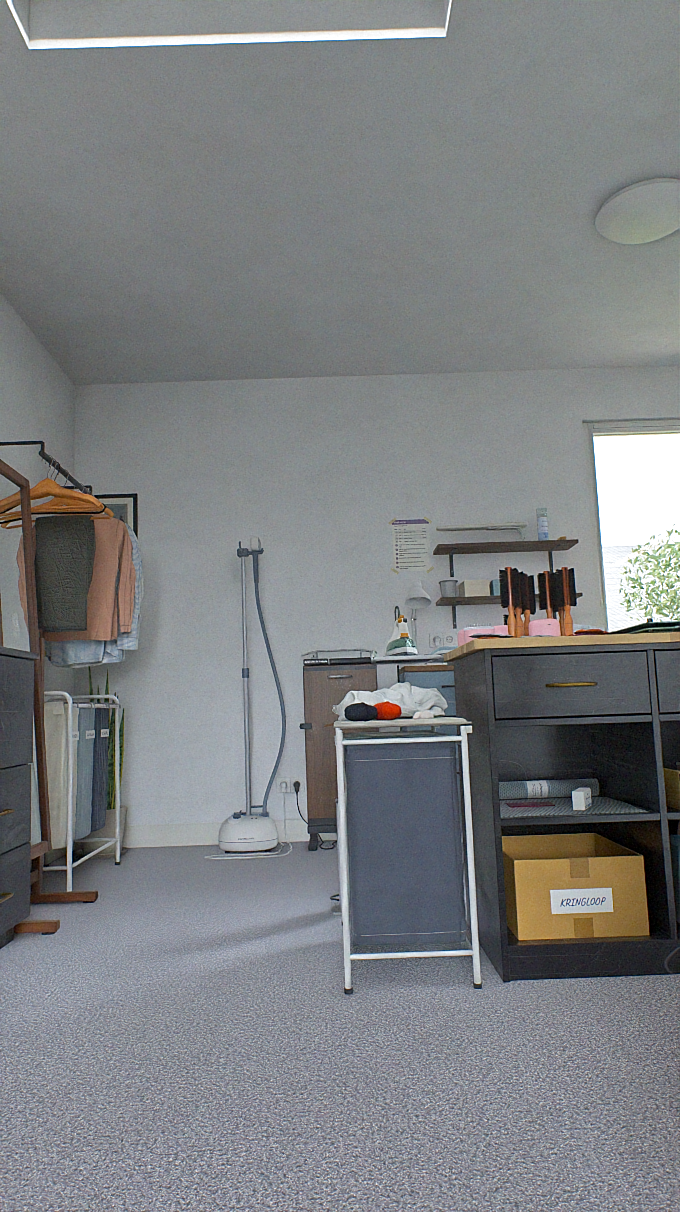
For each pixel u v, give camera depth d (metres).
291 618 4.565
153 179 2.943
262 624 4.355
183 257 3.452
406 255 3.498
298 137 2.755
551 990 1.987
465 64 2.467
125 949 2.470
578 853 2.520
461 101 2.618
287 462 4.676
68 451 4.571
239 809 4.435
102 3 2.371
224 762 4.466
